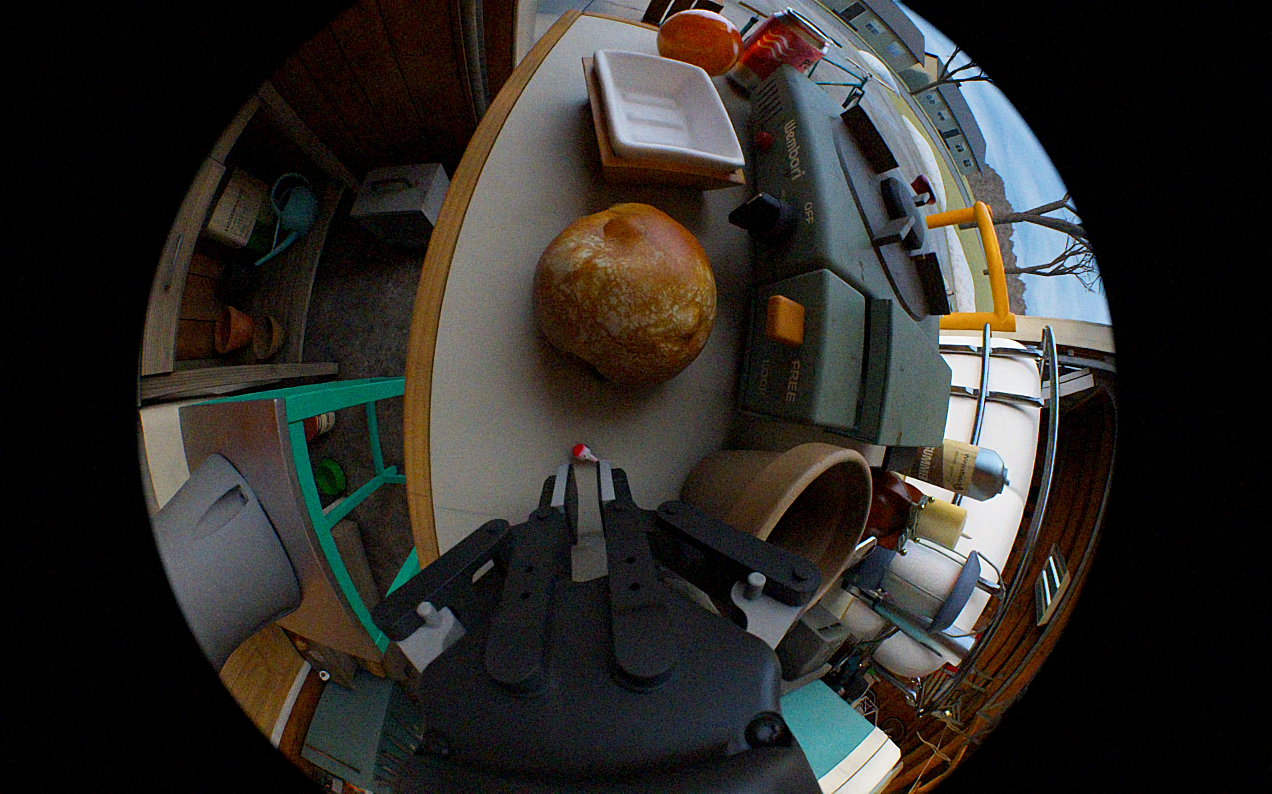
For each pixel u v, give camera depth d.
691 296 0.113
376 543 0.837
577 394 0.166
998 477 0.126
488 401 0.151
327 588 0.154
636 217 0.109
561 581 0.067
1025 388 0.202
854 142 0.113
